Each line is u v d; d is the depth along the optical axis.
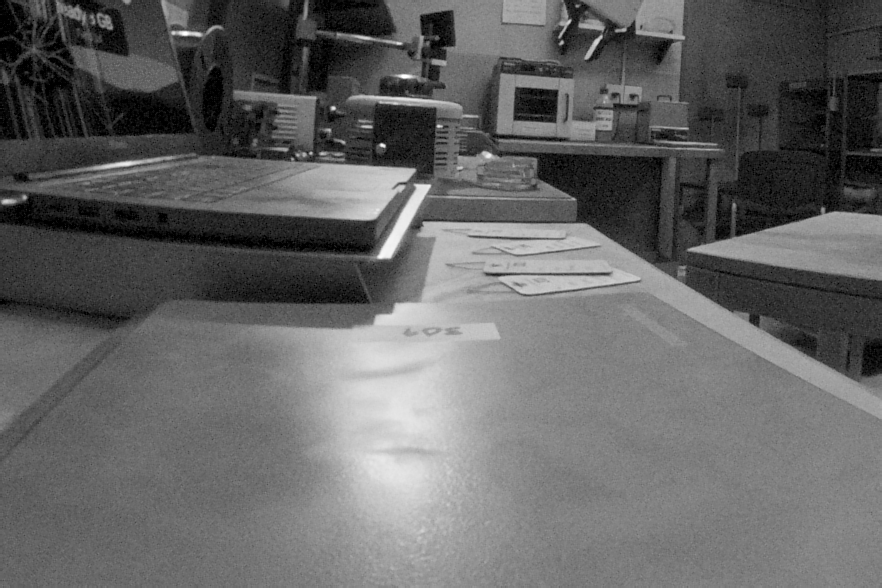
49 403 0.090
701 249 0.549
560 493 0.114
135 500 0.073
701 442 0.143
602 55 2.620
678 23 2.794
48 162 0.225
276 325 0.184
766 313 0.497
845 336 0.839
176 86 0.437
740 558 0.095
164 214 0.210
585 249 0.516
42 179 0.209
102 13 0.325
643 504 0.113
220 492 0.086
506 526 0.099
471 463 0.121
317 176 0.401
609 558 0.093
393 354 0.180
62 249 0.185
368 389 0.150
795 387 0.182
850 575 0.089
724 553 0.097
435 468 0.116
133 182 0.259
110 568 0.054
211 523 0.076
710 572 0.091
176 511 0.075
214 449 0.100
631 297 0.284
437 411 0.145
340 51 2.117
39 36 0.239
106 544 0.058
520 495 0.111
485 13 2.392
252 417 0.119
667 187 2.661
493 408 0.152
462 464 0.120
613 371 0.189
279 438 0.113
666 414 0.159
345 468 0.108
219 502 0.083
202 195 0.254
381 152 0.728
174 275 0.210
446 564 0.084
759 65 6.153
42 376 0.128
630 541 0.099
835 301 0.464
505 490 0.112
